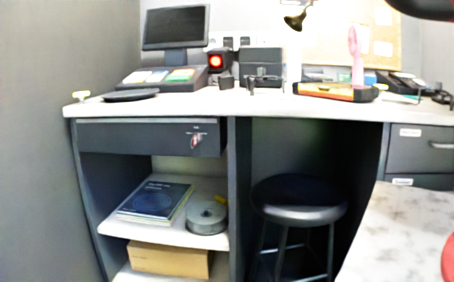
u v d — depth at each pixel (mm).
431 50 984
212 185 1225
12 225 556
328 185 914
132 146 742
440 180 636
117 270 1007
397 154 643
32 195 641
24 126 612
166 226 920
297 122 1196
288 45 1019
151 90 865
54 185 736
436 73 964
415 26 1061
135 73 993
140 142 735
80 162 810
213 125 690
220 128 702
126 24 1107
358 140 859
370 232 304
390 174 660
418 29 1062
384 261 250
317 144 1206
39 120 669
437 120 580
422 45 1064
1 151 533
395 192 394
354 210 857
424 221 306
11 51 536
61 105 761
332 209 769
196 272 995
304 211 765
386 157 658
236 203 770
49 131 713
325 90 721
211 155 712
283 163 1254
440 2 212
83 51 843
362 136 816
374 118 613
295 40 1181
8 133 556
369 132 748
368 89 660
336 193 856
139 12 1209
